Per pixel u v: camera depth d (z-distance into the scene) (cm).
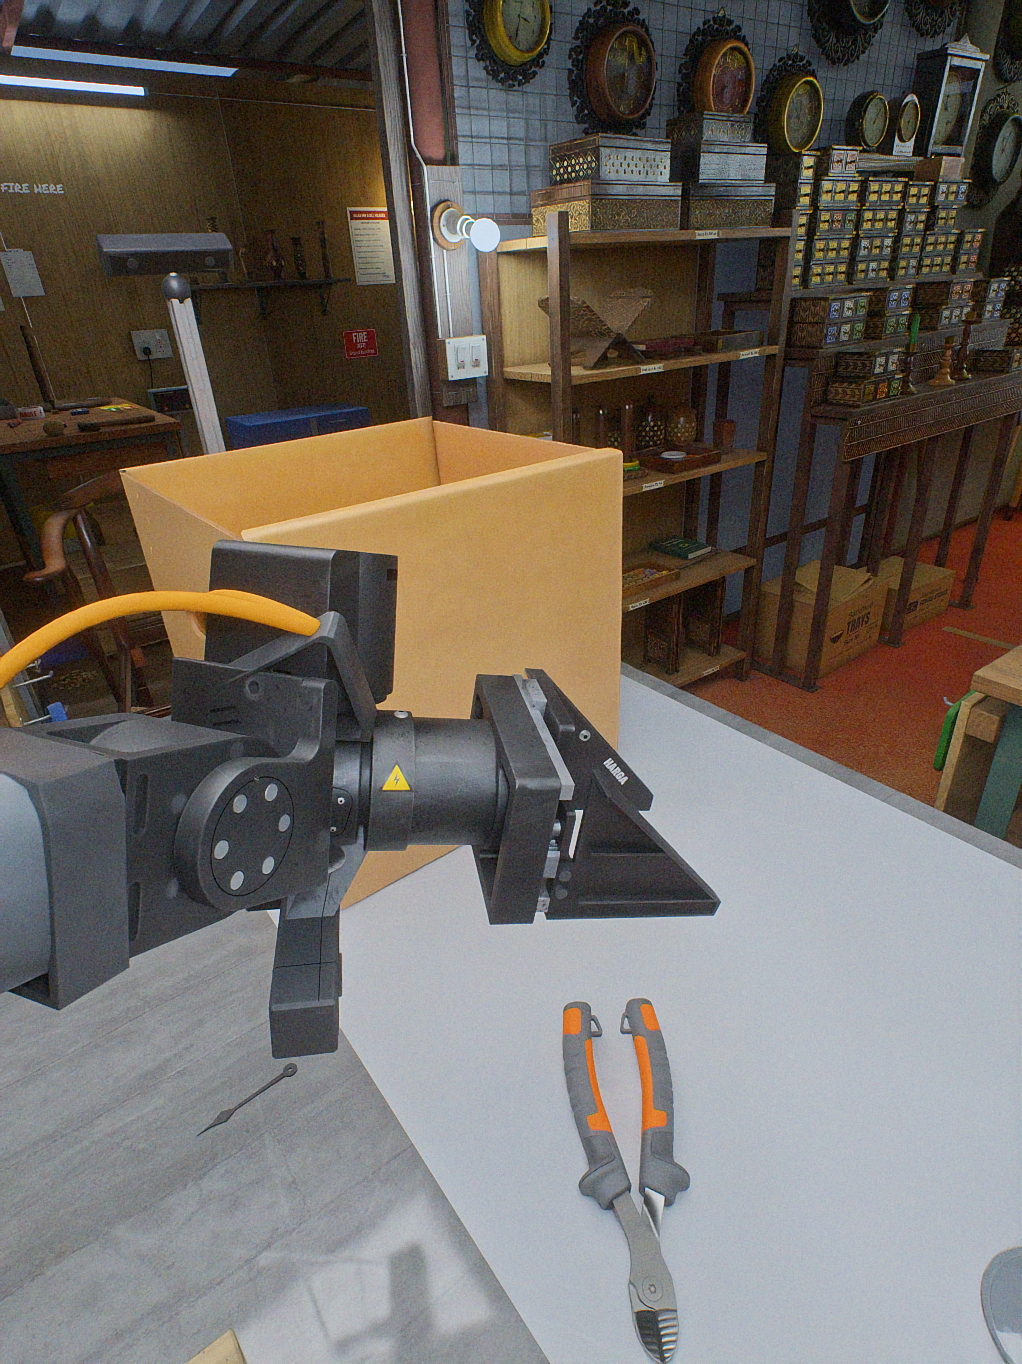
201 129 410.0
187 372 81.4
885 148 245.0
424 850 68.7
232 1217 44.3
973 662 265.7
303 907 33.4
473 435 83.2
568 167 170.6
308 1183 45.8
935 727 230.4
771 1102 48.6
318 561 27.0
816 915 62.2
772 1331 38.3
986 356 260.2
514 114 178.3
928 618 298.7
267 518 79.7
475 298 188.7
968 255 264.0
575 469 64.3
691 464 208.8
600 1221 43.0
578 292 202.6
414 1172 46.0
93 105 381.0
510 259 187.7
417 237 176.9
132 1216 44.7
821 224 214.9
